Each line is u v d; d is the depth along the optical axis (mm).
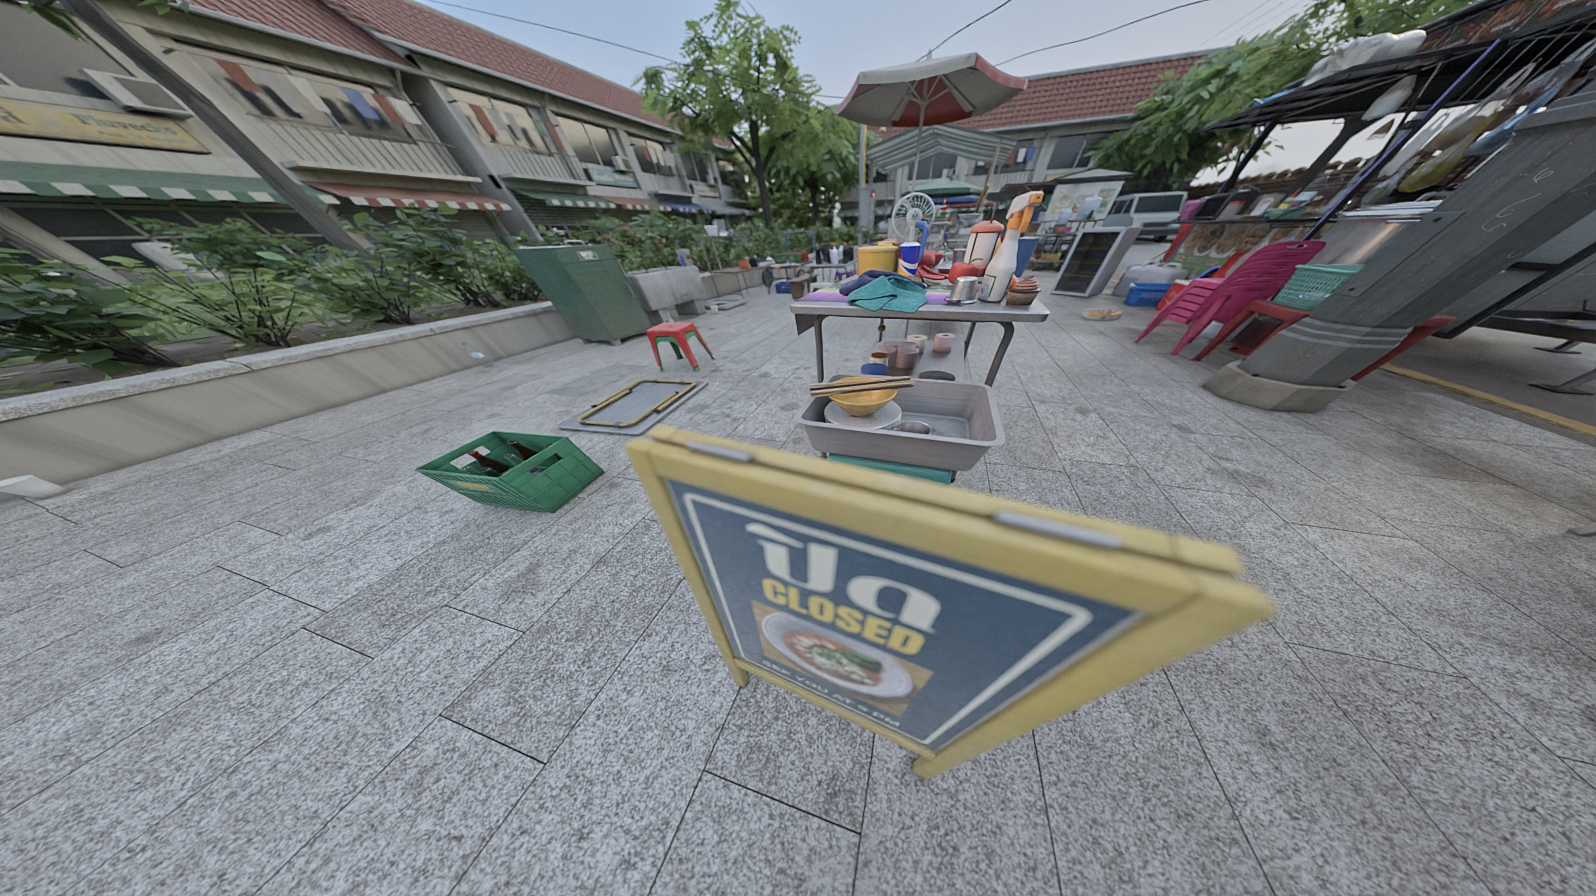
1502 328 1726
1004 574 188
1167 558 161
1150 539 166
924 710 362
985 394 673
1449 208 1050
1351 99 2661
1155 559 167
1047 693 236
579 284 2343
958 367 1414
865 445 606
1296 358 1400
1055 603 186
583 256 2326
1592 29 1546
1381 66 1773
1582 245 1257
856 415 667
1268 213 2421
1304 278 1553
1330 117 3015
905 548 208
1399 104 1902
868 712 446
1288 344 1414
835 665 385
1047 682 235
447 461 1027
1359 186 2082
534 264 2285
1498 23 1644
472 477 927
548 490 1053
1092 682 208
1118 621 176
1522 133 938
